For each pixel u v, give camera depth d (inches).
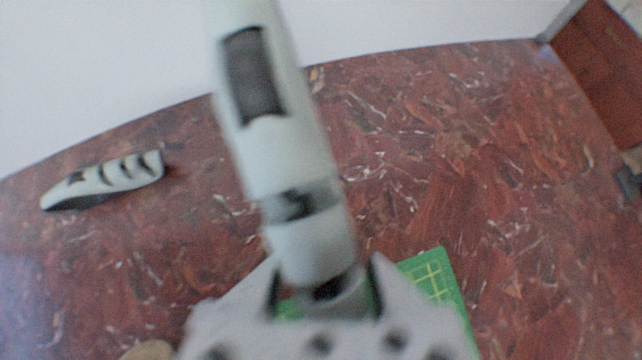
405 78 14.23
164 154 12.44
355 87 13.90
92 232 10.86
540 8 13.22
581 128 13.53
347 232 3.23
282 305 10.02
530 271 10.38
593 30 26.11
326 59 14.34
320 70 14.30
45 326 8.85
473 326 9.61
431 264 10.61
